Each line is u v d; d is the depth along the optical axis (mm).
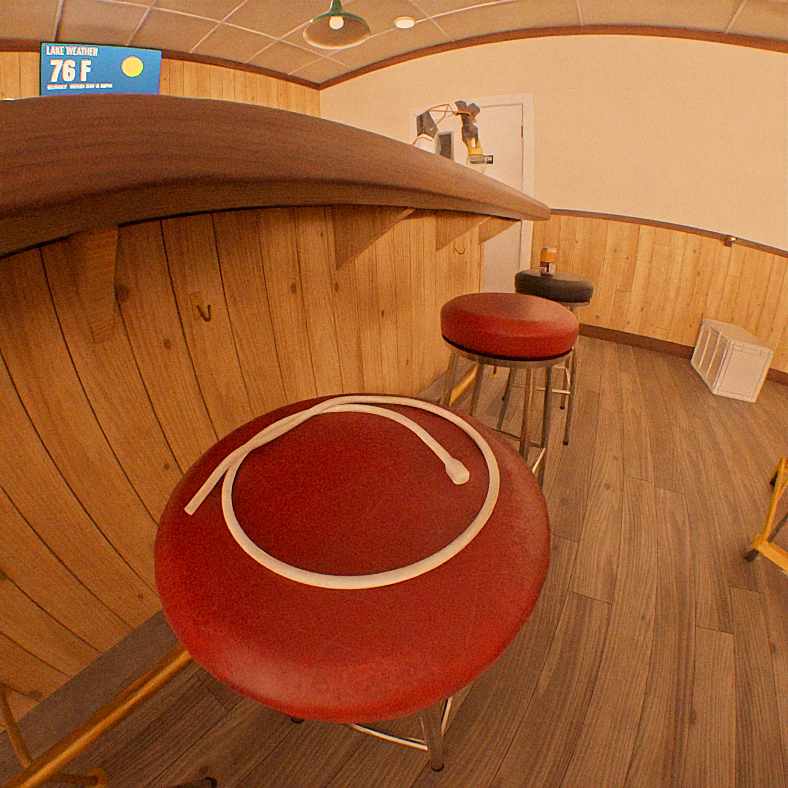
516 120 2299
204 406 689
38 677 307
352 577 177
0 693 217
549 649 652
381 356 1281
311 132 290
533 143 2310
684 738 330
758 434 1288
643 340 2490
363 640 147
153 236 499
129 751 339
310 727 503
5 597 291
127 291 485
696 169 1671
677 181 1809
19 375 339
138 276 496
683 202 1853
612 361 2279
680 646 547
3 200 100
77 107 118
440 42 2185
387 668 136
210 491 249
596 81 1774
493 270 3062
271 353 829
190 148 198
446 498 244
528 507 233
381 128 2976
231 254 658
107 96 136
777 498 740
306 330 918
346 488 257
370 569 190
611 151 2008
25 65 807
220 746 422
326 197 410
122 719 320
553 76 1934
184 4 1125
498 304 786
